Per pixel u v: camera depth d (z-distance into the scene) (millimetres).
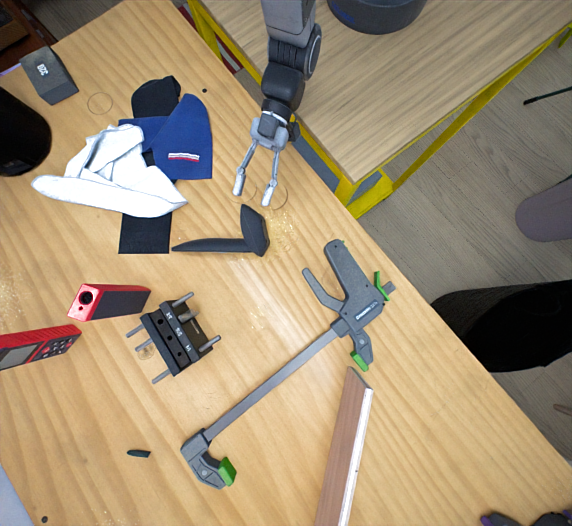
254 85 1454
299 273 435
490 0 462
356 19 439
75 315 313
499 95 1427
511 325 1092
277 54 306
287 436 399
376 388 408
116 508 388
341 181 457
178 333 361
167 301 371
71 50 502
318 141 434
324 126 431
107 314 347
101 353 420
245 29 460
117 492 391
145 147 467
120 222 452
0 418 408
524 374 1217
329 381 410
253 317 426
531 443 394
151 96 474
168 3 516
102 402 409
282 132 336
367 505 384
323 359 415
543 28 453
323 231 446
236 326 424
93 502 389
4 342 317
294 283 433
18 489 393
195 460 376
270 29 272
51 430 404
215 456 396
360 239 443
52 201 459
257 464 394
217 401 407
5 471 397
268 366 414
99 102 486
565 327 916
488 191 1348
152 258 442
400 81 442
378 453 394
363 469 391
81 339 424
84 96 488
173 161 453
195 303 430
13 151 423
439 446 395
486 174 1362
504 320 1141
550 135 1389
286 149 469
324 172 1108
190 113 456
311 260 438
